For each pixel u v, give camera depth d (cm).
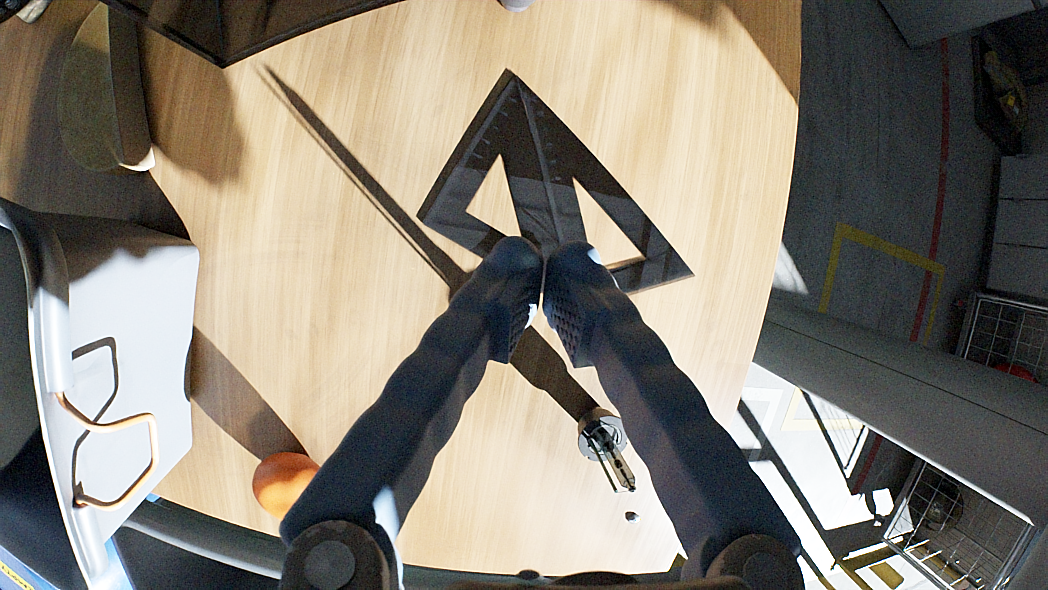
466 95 21.6
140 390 16.9
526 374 24.6
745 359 25.9
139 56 18.8
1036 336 113.0
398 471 7.4
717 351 25.5
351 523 5.9
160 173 20.5
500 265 14.0
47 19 16.7
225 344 22.7
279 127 20.9
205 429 23.5
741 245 24.5
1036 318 111.7
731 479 7.2
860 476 140.2
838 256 119.1
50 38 17.1
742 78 22.6
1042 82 100.0
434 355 10.3
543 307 15.7
